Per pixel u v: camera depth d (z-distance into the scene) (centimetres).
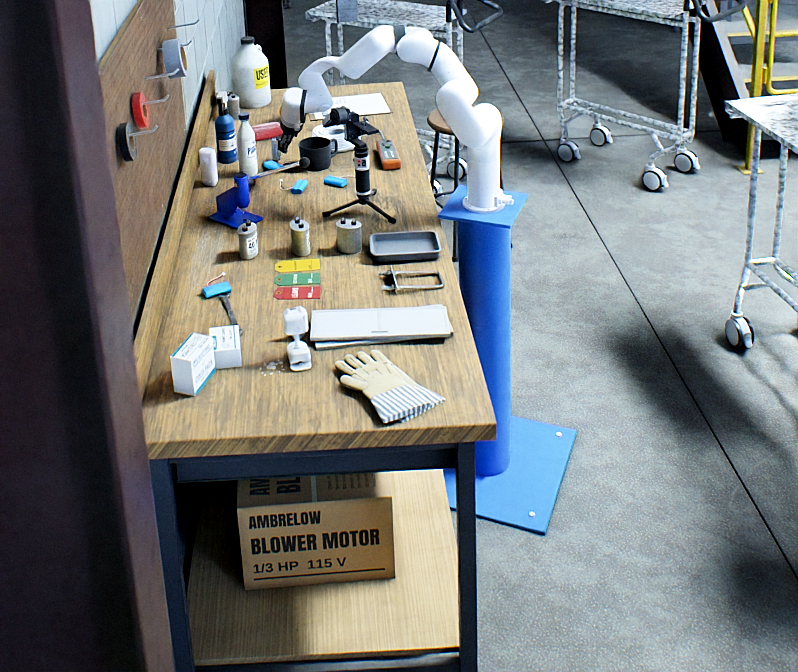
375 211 316.3
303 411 226.1
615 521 309.9
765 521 306.5
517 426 351.8
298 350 240.8
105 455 118.5
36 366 115.0
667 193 515.2
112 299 112.3
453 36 789.6
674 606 279.4
